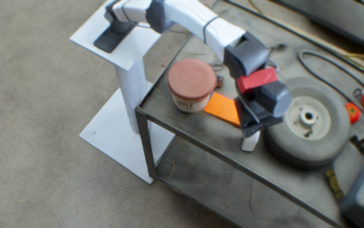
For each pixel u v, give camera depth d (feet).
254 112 2.740
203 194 5.239
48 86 6.579
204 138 3.466
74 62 6.631
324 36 6.216
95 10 6.866
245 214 5.111
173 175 5.347
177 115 3.546
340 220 3.153
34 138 6.377
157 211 5.857
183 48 3.703
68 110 6.419
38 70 6.687
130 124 5.948
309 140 3.113
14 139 6.421
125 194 5.974
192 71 3.245
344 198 3.190
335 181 3.131
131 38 3.836
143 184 5.976
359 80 3.392
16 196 6.182
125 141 6.125
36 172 6.232
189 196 5.228
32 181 6.206
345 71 3.447
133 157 6.049
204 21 2.433
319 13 4.169
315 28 6.273
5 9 7.173
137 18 3.172
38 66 6.708
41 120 6.439
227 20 3.733
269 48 3.563
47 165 6.236
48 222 6.019
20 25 7.006
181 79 3.239
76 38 3.918
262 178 3.294
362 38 4.029
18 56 6.823
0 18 7.128
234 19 3.727
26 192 6.176
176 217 5.803
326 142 3.049
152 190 5.938
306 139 3.123
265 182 3.329
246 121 2.832
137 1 3.119
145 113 3.550
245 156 3.384
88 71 6.551
